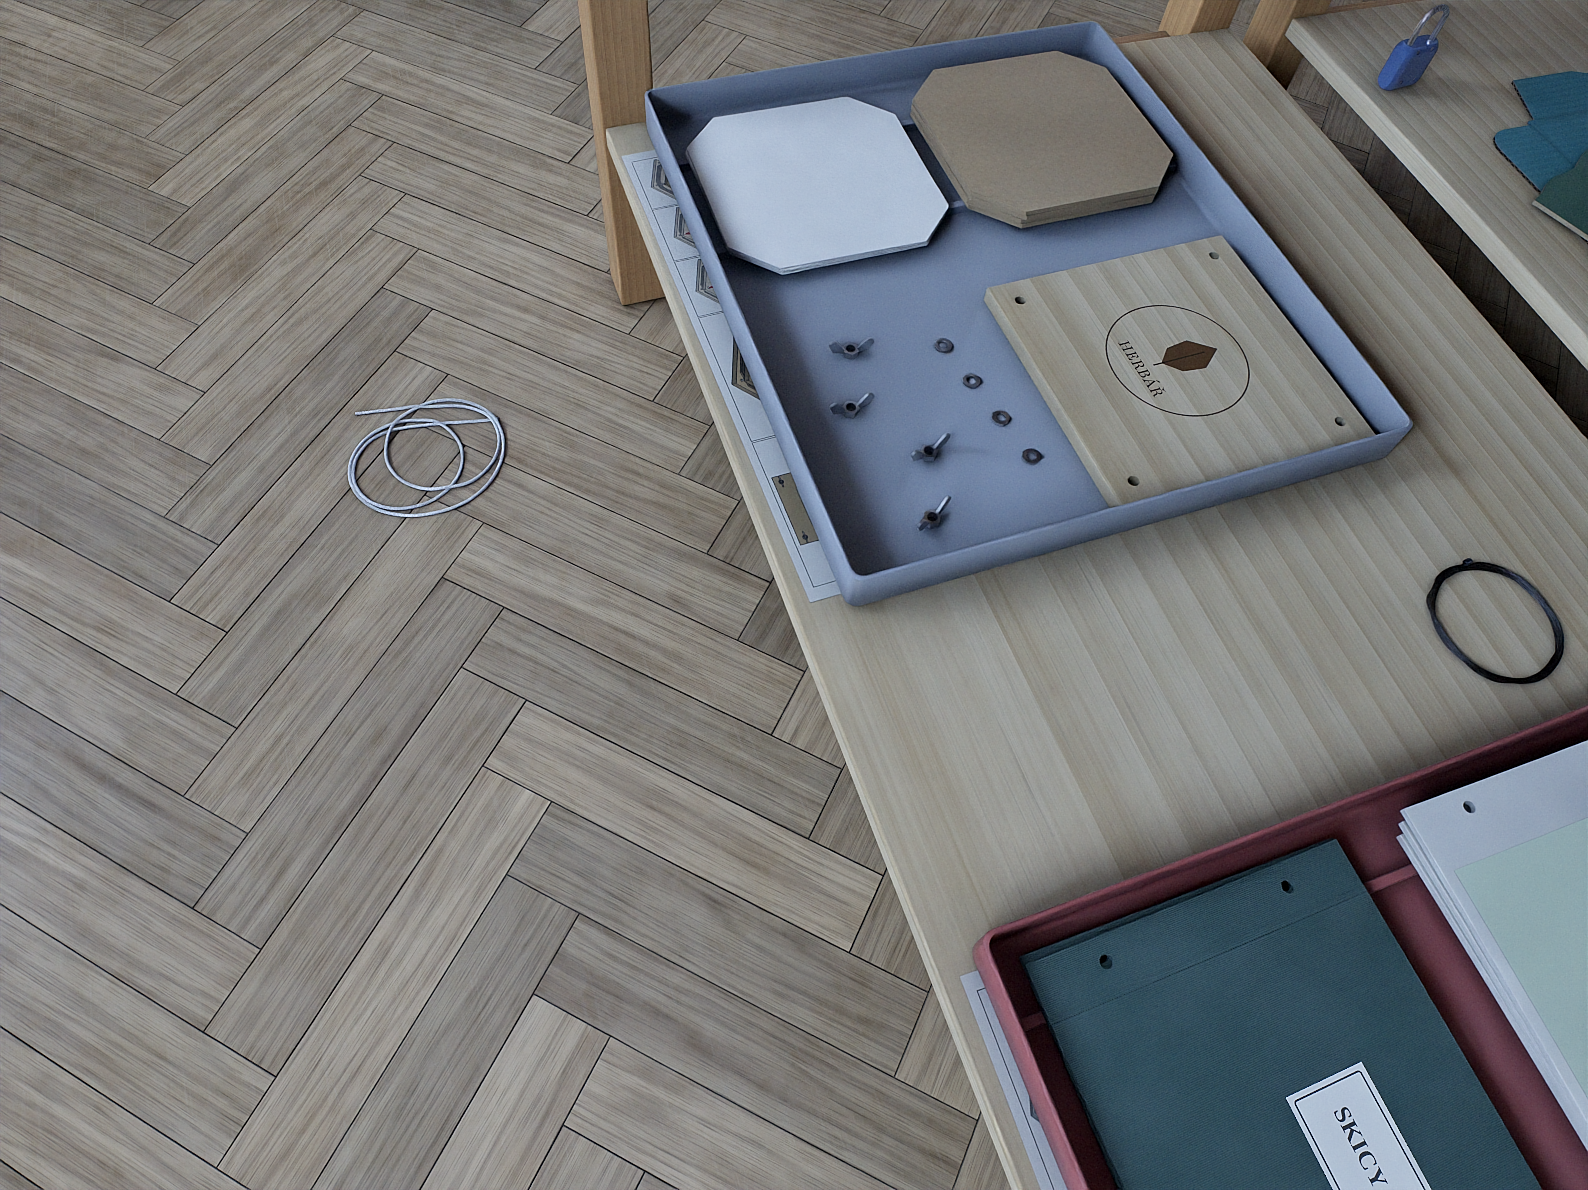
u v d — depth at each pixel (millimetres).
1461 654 627
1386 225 821
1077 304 734
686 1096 669
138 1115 644
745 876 741
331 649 809
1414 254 807
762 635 836
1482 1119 486
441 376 946
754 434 682
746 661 824
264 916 709
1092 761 584
